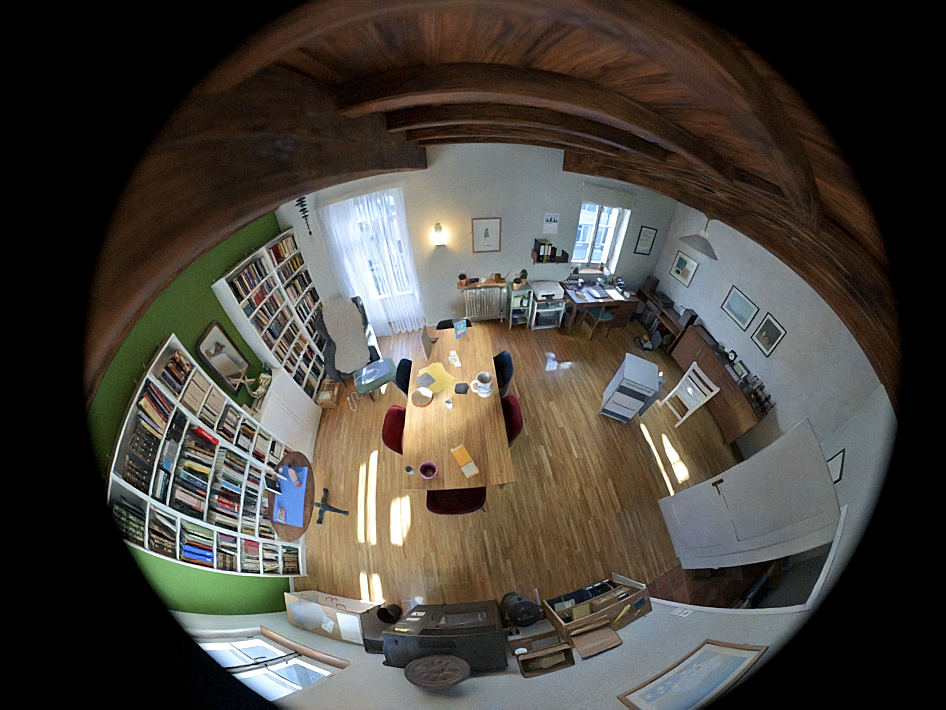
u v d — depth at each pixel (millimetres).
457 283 3512
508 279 3689
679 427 2644
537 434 2720
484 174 2358
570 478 2322
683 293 3319
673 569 1340
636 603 811
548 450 2572
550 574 1592
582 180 2521
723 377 2345
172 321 584
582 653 522
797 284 1022
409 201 2444
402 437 2199
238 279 1297
